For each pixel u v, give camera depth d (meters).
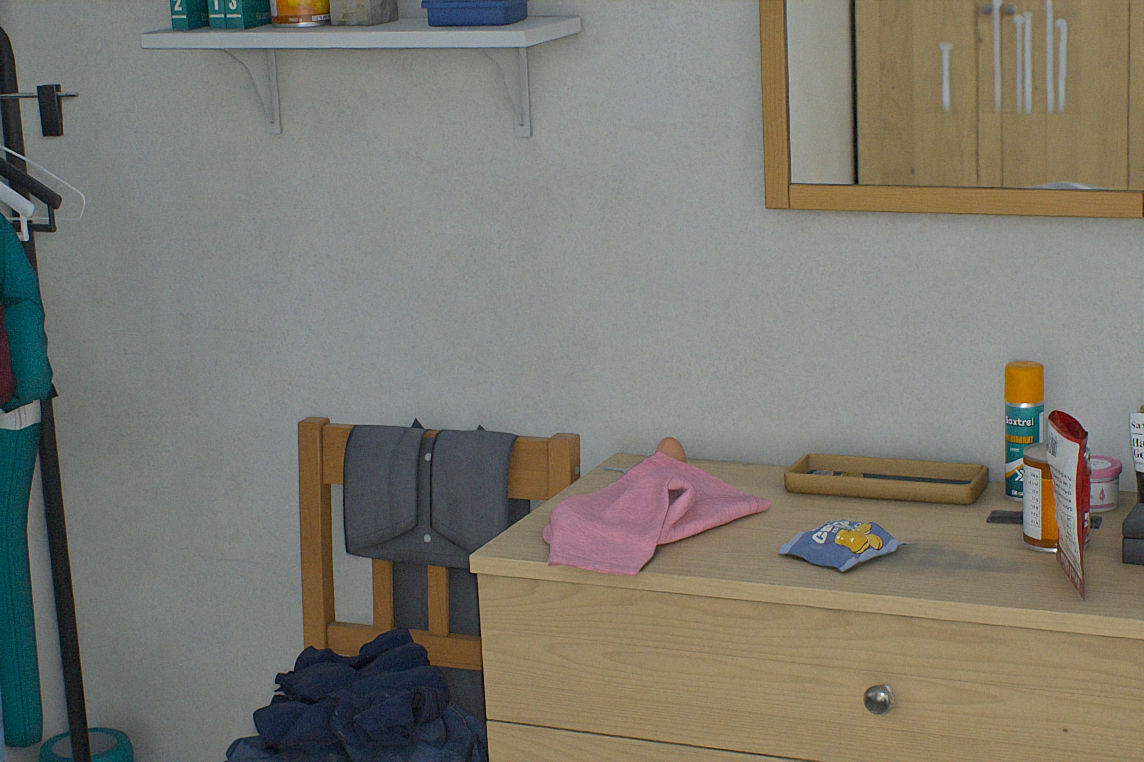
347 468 3.121
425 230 3.125
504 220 3.072
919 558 2.604
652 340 3.026
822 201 2.856
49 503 3.064
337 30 2.934
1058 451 2.451
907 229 2.846
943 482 2.857
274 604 3.383
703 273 2.973
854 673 2.538
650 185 2.973
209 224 3.266
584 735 2.701
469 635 3.137
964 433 2.881
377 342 3.200
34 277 2.626
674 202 2.965
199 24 3.060
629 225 2.999
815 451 2.970
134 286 3.346
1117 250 2.746
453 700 3.216
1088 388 2.802
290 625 3.381
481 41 2.832
